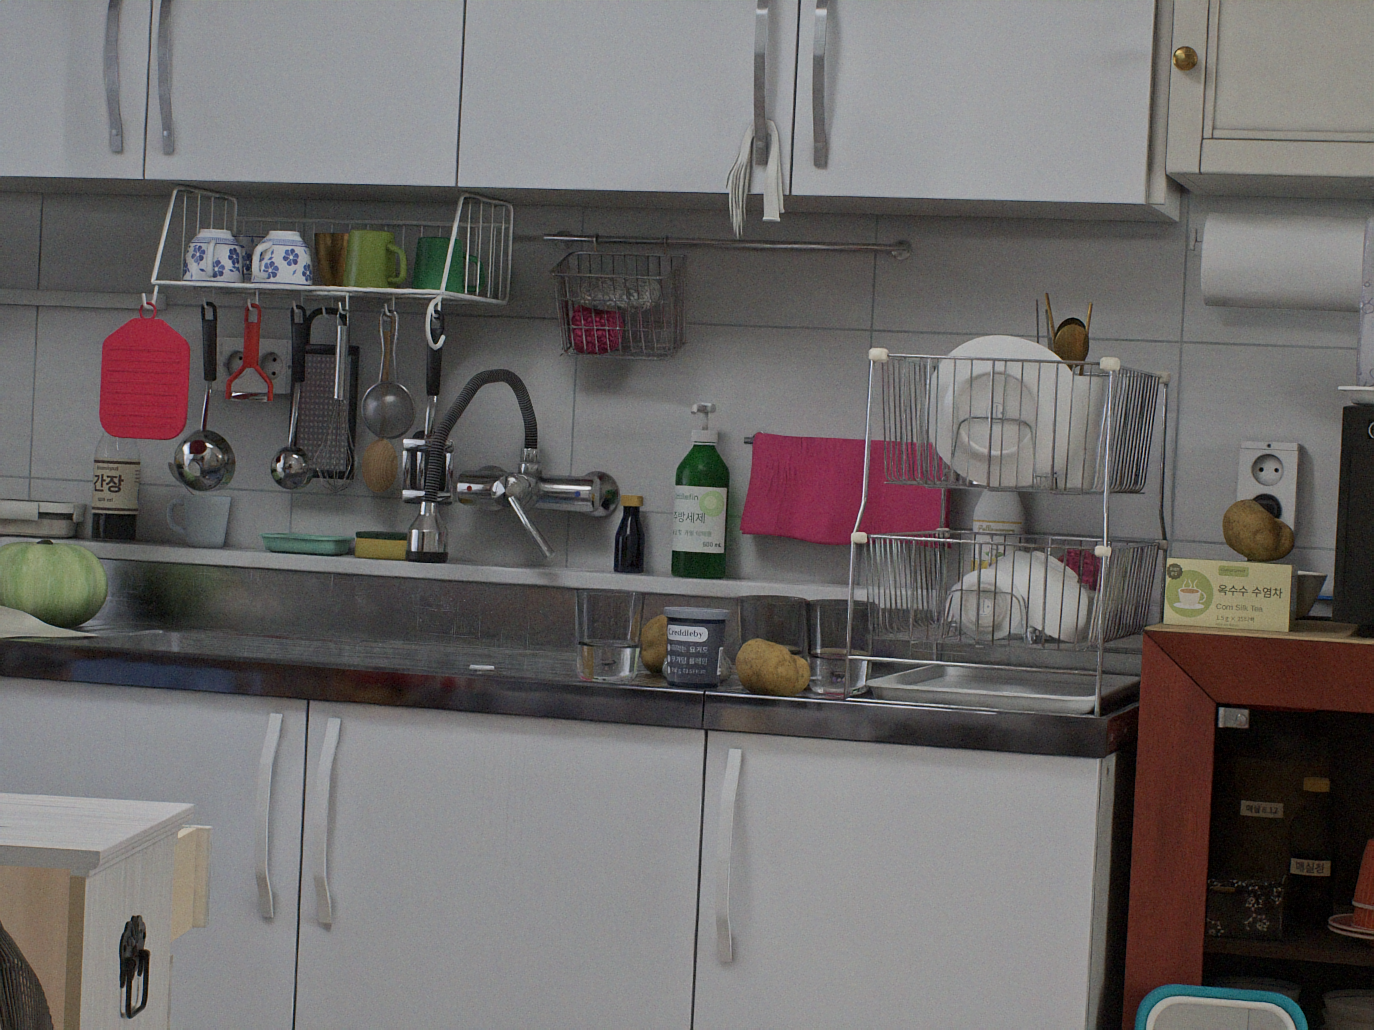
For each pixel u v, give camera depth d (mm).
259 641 4177
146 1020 2555
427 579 4167
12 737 3773
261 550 4297
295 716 3668
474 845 3606
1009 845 3429
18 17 4120
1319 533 3935
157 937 2580
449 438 4264
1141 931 3495
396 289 3991
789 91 3824
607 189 3891
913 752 3459
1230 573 3545
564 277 4143
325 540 4215
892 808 3466
